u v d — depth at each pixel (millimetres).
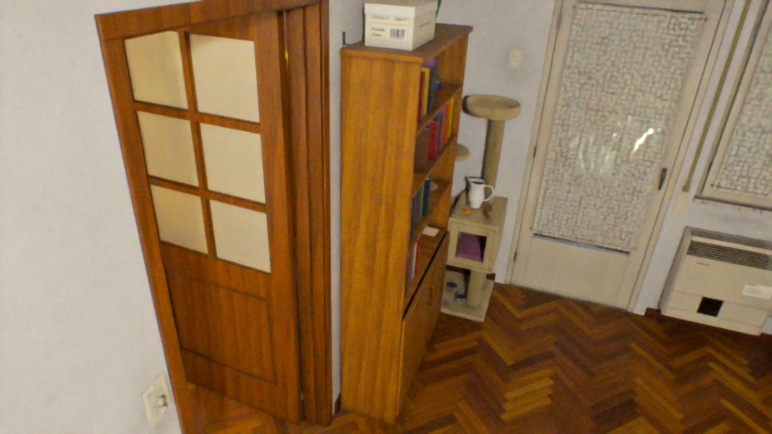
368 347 2444
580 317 3478
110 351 1079
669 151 3030
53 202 883
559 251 3542
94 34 896
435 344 3182
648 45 2825
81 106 900
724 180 2955
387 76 1836
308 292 2218
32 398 914
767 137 2795
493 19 3035
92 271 994
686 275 3150
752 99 2740
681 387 2943
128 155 1009
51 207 881
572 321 3437
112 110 966
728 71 2748
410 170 1967
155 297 1165
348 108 1941
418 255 2566
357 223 2155
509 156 3362
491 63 3147
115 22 918
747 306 3105
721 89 2781
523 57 3071
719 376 3032
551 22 2943
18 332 864
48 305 912
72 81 873
